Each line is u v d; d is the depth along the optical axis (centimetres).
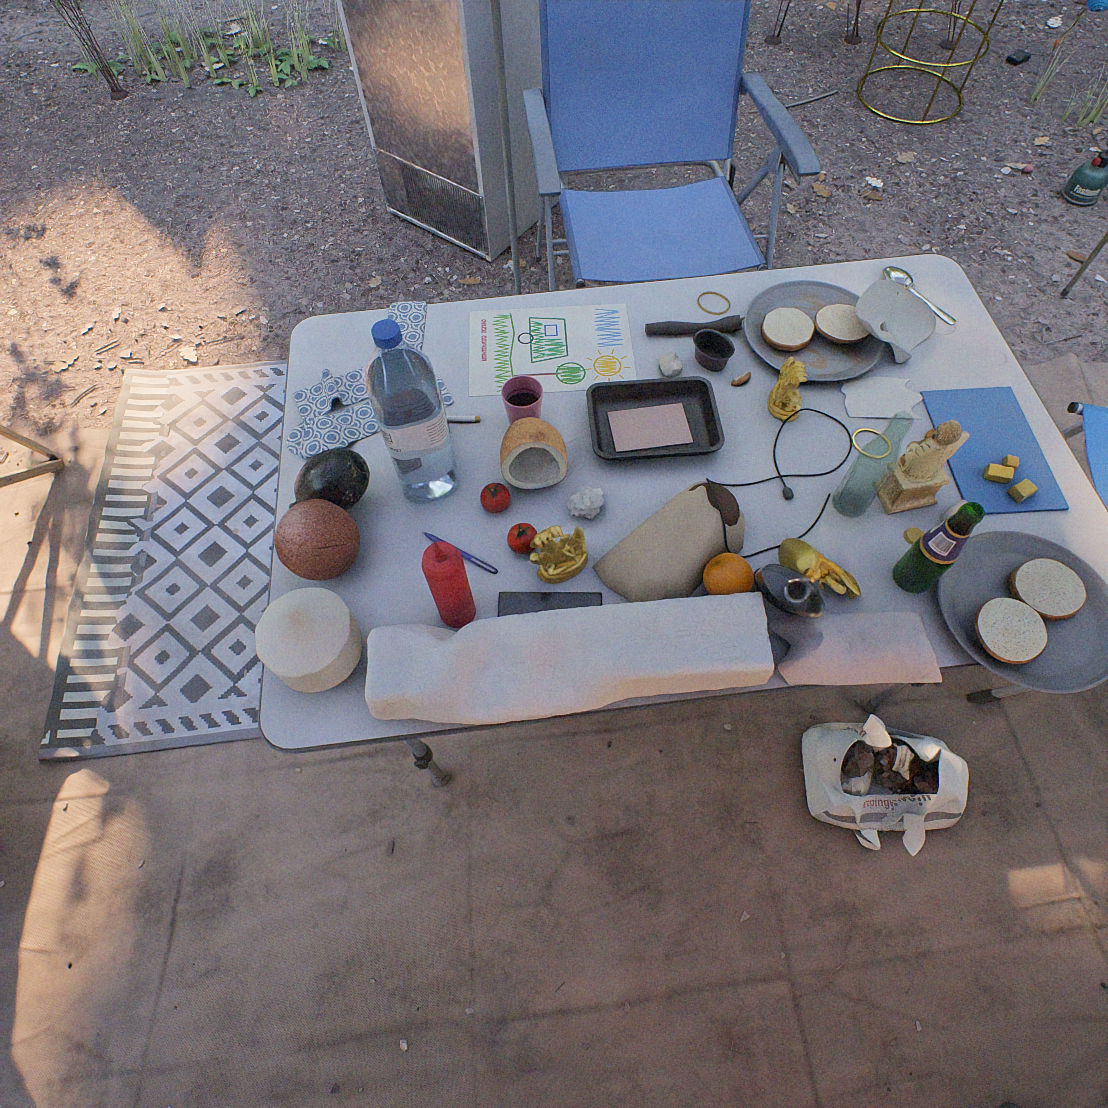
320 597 93.4
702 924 144.0
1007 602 99.2
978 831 151.5
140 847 153.1
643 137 194.3
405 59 198.6
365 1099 130.9
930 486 105.6
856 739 147.3
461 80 192.2
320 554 98.5
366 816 155.3
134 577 184.7
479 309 134.1
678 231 188.2
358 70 212.8
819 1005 136.9
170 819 155.8
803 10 320.9
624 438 117.8
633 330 130.6
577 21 174.8
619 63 183.2
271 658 89.8
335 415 121.5
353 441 119.3
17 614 180.9
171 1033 136.5
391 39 196.4
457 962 141.5
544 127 168.7
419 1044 135.0
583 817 154.3
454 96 197.7
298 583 106.4
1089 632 99.5
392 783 158.7
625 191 197.4
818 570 98.8
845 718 163.7
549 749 161.7
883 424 118.8
